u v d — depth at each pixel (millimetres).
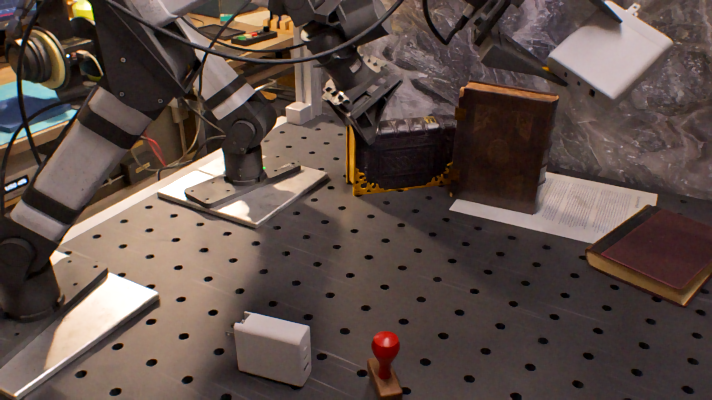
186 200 1024
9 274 700
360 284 854
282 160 1137
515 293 843
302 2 872
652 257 873
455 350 745
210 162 1147
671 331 782
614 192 1096
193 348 741
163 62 583
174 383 692
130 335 758
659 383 705
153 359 725
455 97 1219
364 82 961
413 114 1280
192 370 710
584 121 1119
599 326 787
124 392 680
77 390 681
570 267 897
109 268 876
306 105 1338
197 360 724
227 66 994
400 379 703
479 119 986
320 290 841
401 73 1252
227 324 779
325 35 898
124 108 617
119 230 962
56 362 702
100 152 650
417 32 1197
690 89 1014
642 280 849
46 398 671
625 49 549
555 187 1108
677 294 821
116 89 594
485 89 976
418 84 1245
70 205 678
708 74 992
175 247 924
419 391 688
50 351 717
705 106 1014
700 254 882
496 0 558
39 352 715
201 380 697
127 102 601
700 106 1018
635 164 1109
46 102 1428
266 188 1064
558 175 1149
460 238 959
